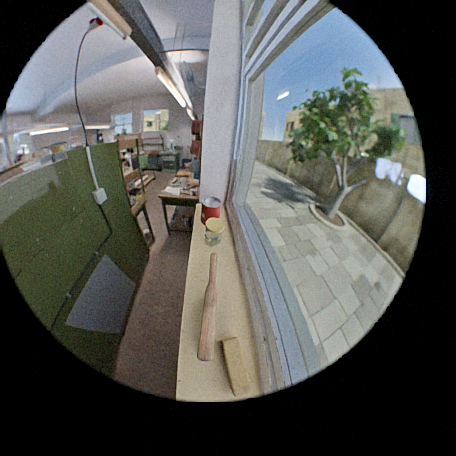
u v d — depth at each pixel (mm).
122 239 795
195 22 697
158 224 2021
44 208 178
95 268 424
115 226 724
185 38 1040
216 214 495
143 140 5075
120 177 807
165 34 893
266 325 118
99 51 709
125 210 880
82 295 232
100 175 578
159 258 1366
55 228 224
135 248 989
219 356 76
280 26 78
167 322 609
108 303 394
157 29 736
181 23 695
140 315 600
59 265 183
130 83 2499
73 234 331
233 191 582
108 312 344
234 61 362
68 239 290
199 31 903
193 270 310
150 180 3613
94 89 2012
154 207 2511
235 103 462
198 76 890
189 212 2064
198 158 1602
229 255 374
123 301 561
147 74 2209
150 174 4610
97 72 1081
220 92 439
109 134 4756
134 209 1069
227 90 434
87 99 2446
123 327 384
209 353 71
